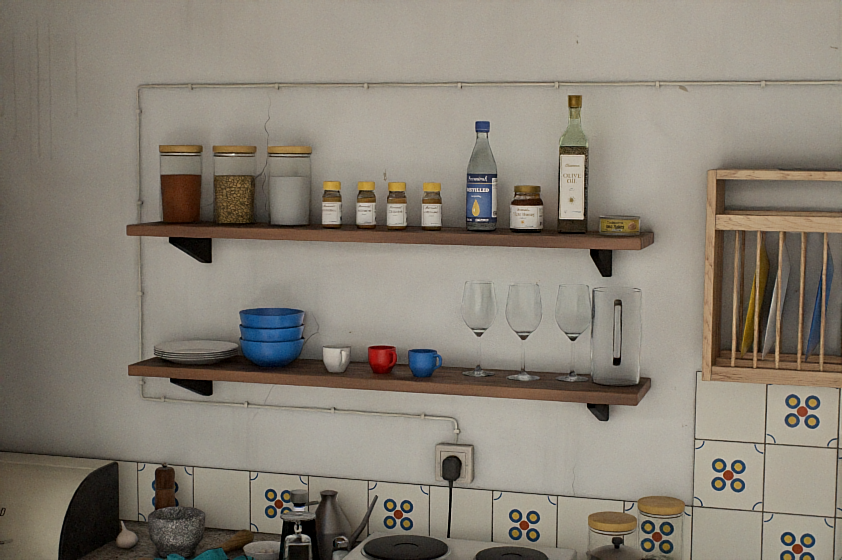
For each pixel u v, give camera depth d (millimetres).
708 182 2720
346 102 3182
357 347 3228
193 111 3292
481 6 3073
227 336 3320
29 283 3460
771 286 2950
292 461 3301
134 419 3411
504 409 3141
